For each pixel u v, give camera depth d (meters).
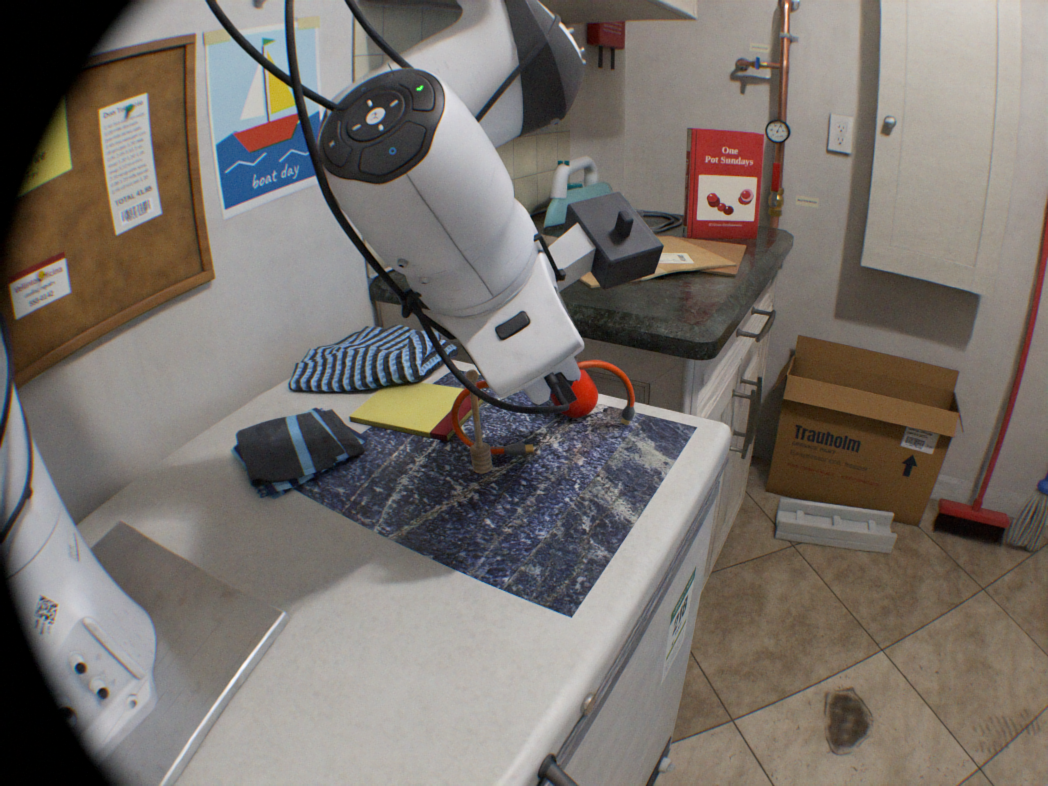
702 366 0.868
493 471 0.568
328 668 0.349
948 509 1.623
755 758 1.060
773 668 1.278
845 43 1.303
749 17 1.375
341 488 0.532
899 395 1.691
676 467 0.581
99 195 0.419
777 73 1.435
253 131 0.618
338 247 0.850
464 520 0.503
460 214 0.267
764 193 1.637
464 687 0.351
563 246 0.408
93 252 0.436
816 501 1.828
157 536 0.437
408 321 0.955
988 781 0.890
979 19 0.976
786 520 1.654
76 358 0.450
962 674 1.186
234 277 0.673
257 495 0.512
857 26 1.259
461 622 0.402
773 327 1.832
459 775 0.290
